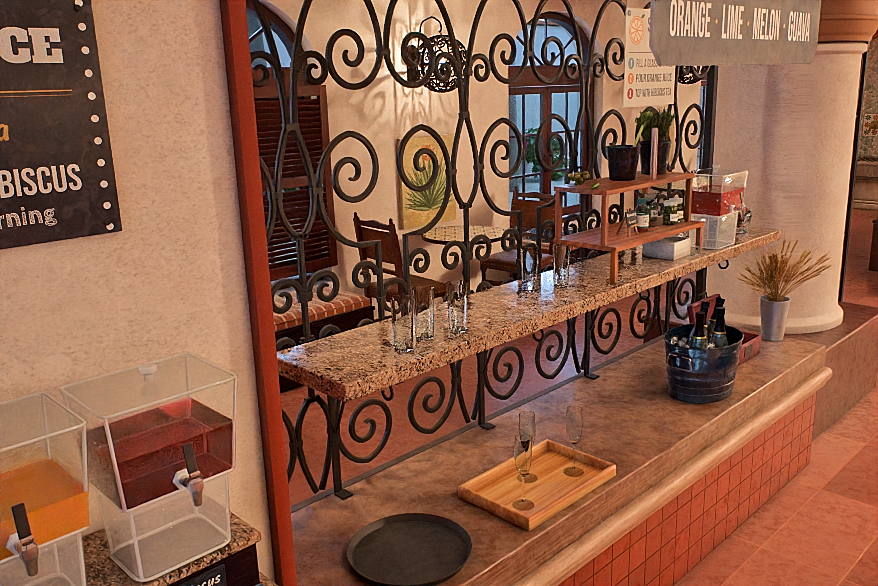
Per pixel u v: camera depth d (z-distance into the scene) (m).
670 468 2.694
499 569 2.074
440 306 2.606
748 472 3.257
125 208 1.415
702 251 3.308
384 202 5.779
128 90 1.385
